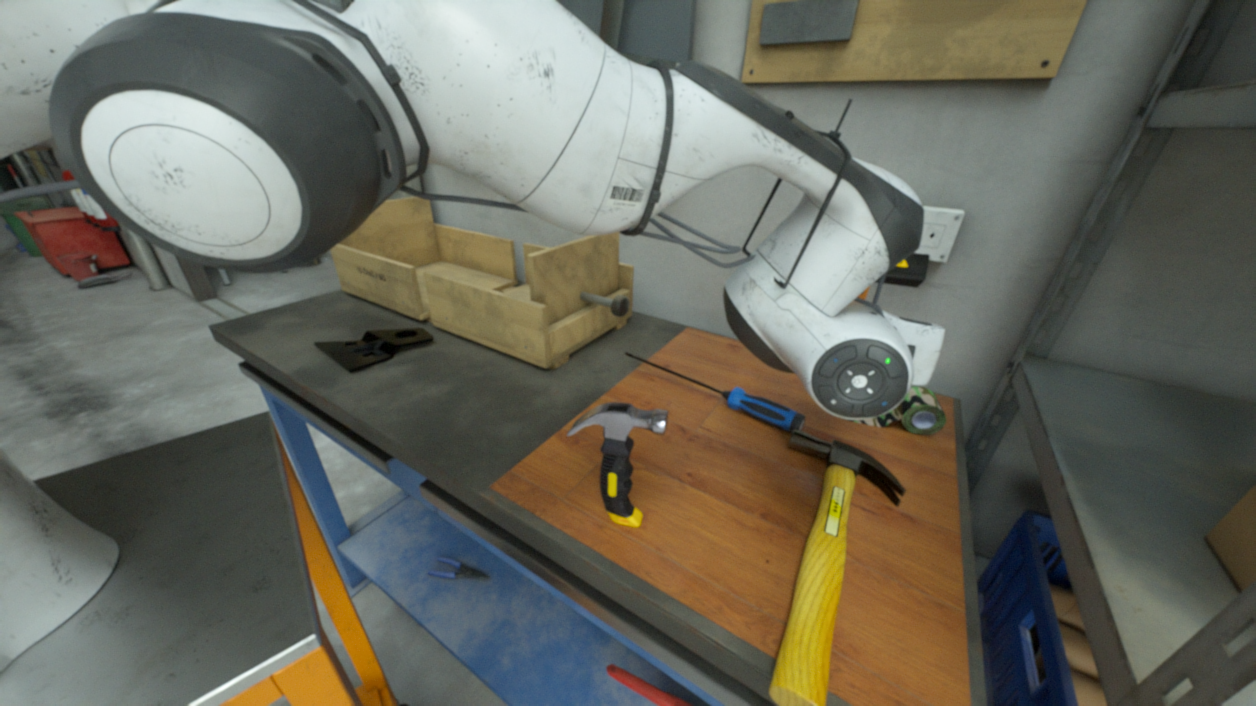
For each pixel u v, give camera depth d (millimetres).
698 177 280
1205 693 218
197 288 3121
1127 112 526
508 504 499
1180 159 518
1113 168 520
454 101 217
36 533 342
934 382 754
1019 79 563
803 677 316
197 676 318
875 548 457
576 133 235
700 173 278
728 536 466
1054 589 596
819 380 348
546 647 979
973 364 712
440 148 237
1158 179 533
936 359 446
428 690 1063
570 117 231
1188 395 552
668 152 257
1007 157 597
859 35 621
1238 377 560
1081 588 339
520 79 216
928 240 653
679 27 719
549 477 536
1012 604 590
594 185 256
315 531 674
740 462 568
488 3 204
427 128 225
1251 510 325
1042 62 537
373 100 193
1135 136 490
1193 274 547
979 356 704
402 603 1059
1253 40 462
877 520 490
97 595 369
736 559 442
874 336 330
